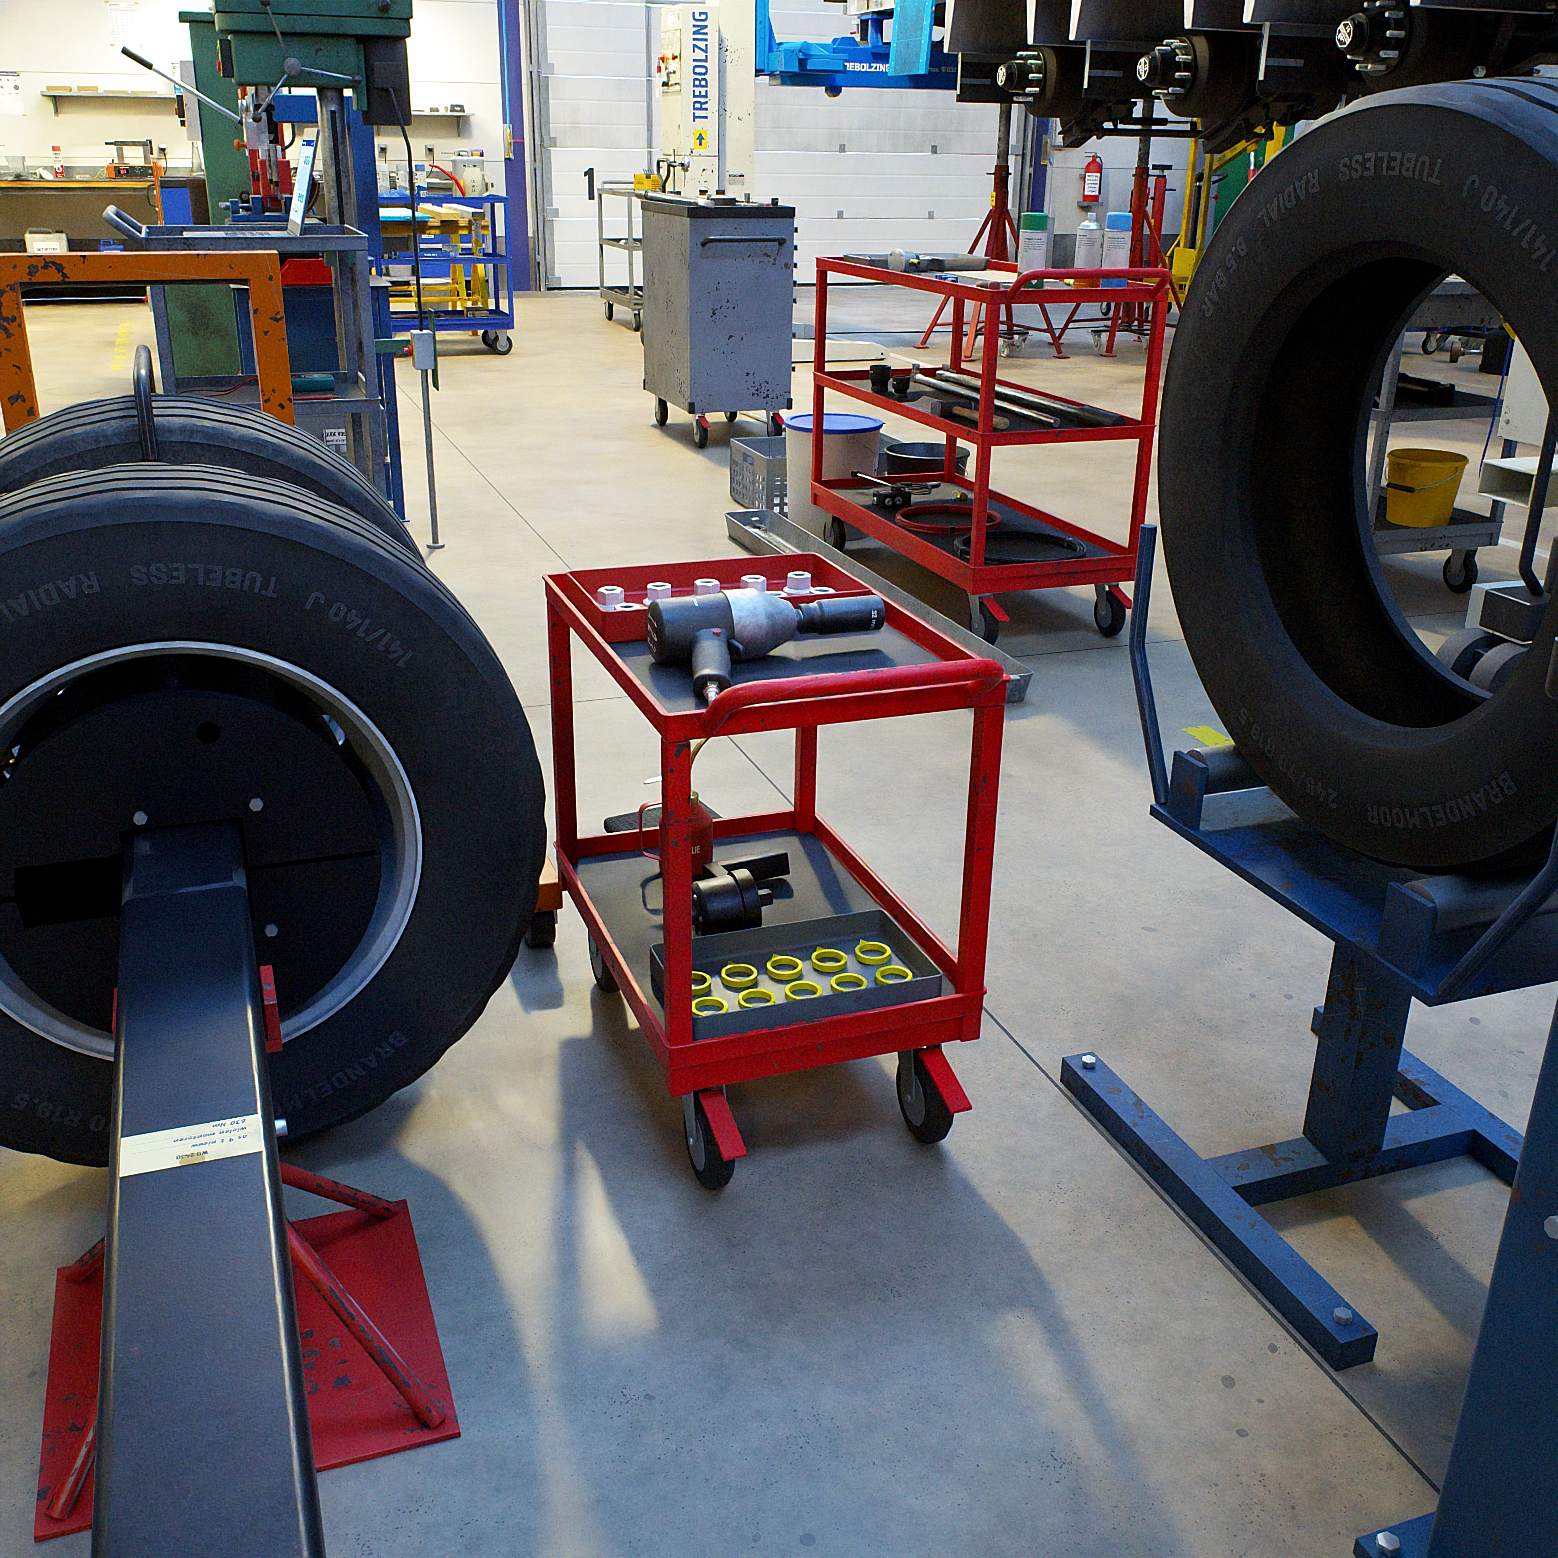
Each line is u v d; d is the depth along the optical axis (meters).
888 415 7.618
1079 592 4.642
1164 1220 1.927
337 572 1.694
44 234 11.790
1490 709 1.548
